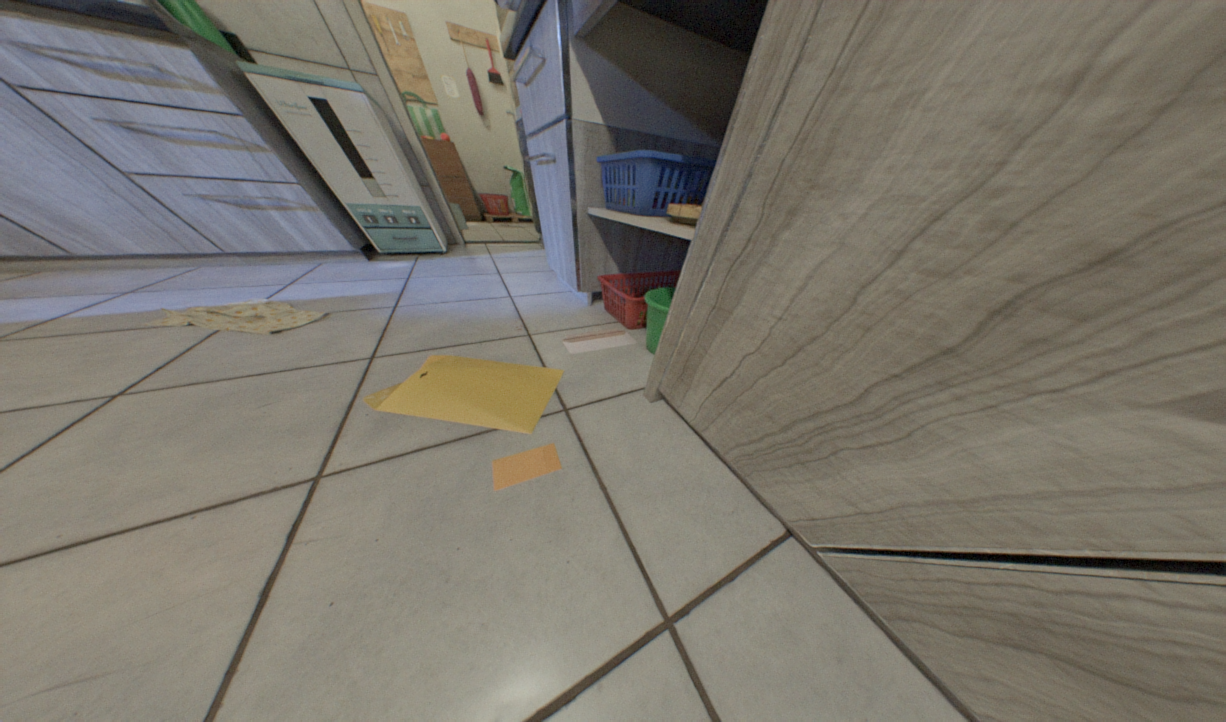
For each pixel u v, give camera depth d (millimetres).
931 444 159
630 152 465
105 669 220
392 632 249
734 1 417
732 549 328
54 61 644
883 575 216
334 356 610
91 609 249
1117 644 123
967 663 183
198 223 937
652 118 589
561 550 315
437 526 327
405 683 225
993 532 148
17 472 348
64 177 768
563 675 234
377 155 1071
